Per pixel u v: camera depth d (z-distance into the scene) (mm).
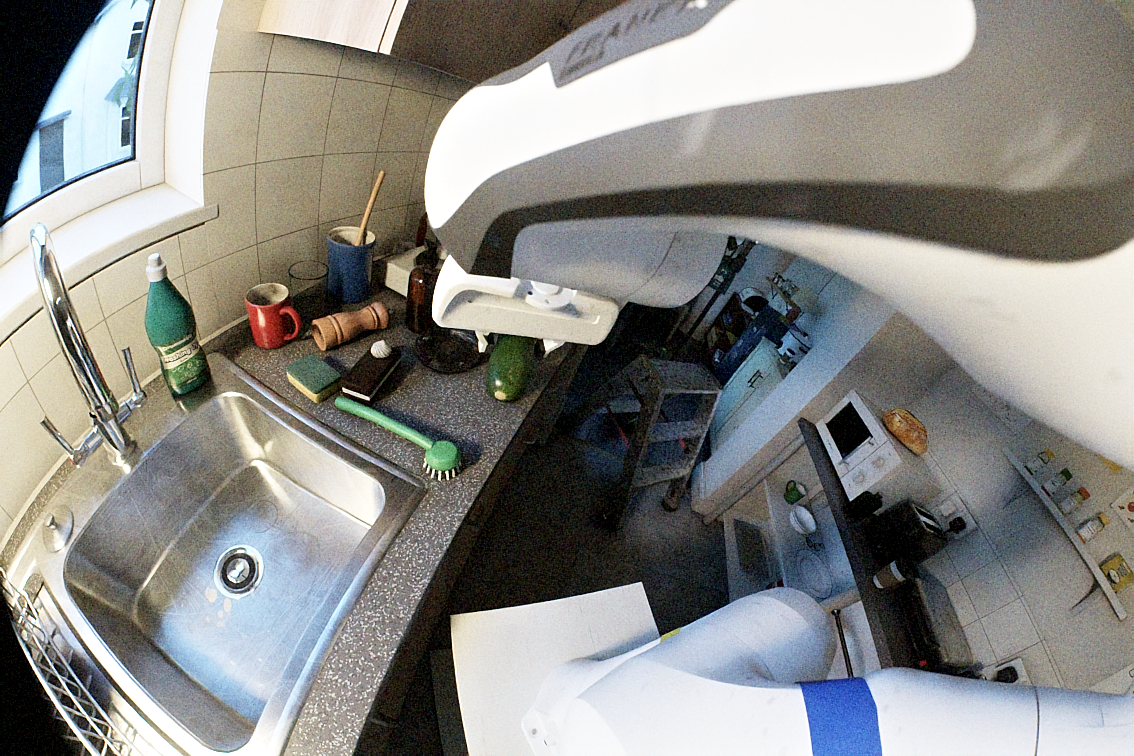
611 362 2664
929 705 102
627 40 51
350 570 297
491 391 325
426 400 530
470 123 91
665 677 164
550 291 311
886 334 1209
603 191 64
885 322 1182
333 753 160
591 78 58
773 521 1449
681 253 172
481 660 363
